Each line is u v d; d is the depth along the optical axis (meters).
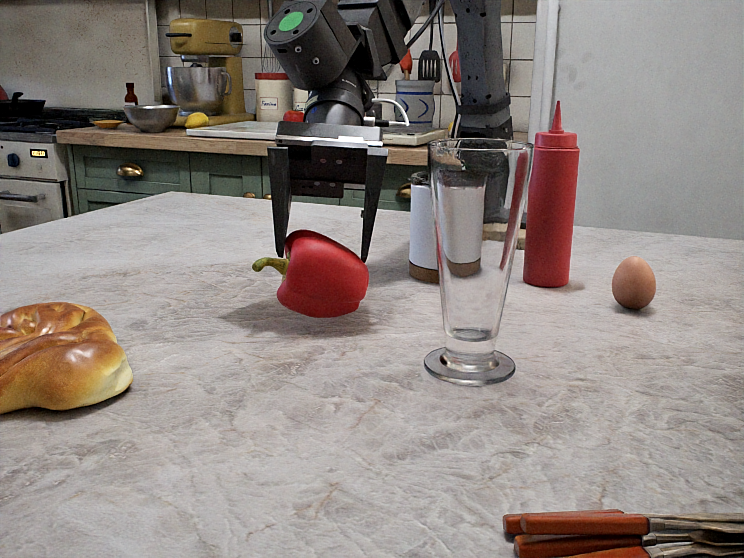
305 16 0.681
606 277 0.876
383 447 0.484
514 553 0.381
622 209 1.663
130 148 2.222
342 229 1.111
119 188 2.277
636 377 0.596
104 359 0.540
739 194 1.567
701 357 0.639
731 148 1.549
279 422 0.516
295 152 0.699
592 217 1.691
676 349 0.656
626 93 1.595
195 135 2.101
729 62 1.509
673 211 1.624
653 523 0.377
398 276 0.871
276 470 0.455
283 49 0.694
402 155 1.871
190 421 0.516
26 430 0.501
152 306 0.756
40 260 0.923
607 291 0.822
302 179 0.709
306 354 0.636
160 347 0.648
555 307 0.766
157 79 2.731
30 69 2.950
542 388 0.574
